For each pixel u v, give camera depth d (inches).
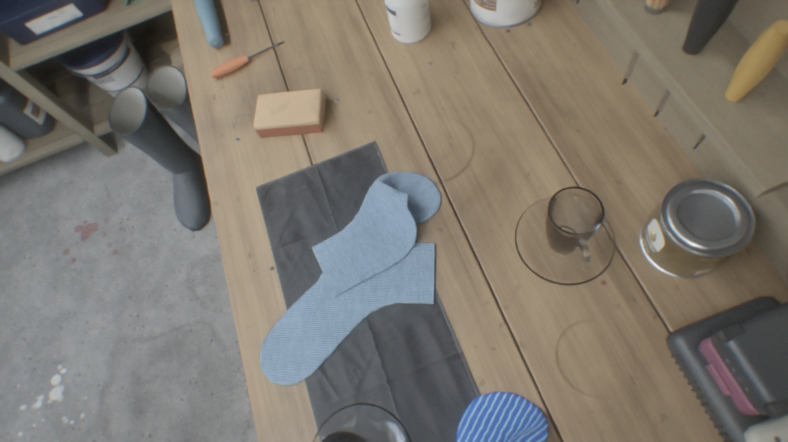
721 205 19.62
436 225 24.33
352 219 25.19
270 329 23.45
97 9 58.95
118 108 58.76
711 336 16.94
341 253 24.21
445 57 28.78
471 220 24.14
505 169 25.03
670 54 18.48
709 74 17.85
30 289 67.58
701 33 17.17
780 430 16.49
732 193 19.71
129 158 74.72
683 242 19.20
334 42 30.74
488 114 26.61
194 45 32.70
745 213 19.13
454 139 26.29
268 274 24.69
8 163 71.02
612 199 23.42
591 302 21.57
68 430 58.28
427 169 25.77
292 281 24.26
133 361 60.64
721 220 19.36
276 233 25.58
